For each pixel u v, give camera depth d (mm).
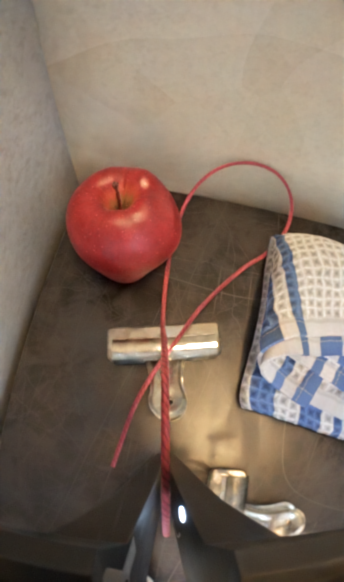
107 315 244
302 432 214
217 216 283
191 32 153
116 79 192
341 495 192
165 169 270
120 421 214
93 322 242
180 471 94
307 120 195
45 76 187
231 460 205
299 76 166
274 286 223
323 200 263
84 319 242
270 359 195
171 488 93
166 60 174
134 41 163
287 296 212
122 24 152
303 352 197
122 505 70
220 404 221
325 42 139
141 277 239
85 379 224
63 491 190
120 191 208
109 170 204
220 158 247
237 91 188
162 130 231
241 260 267
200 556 56
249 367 219
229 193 283
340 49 139
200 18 143
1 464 193
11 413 210
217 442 210
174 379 208
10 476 190
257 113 201
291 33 140
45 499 186
